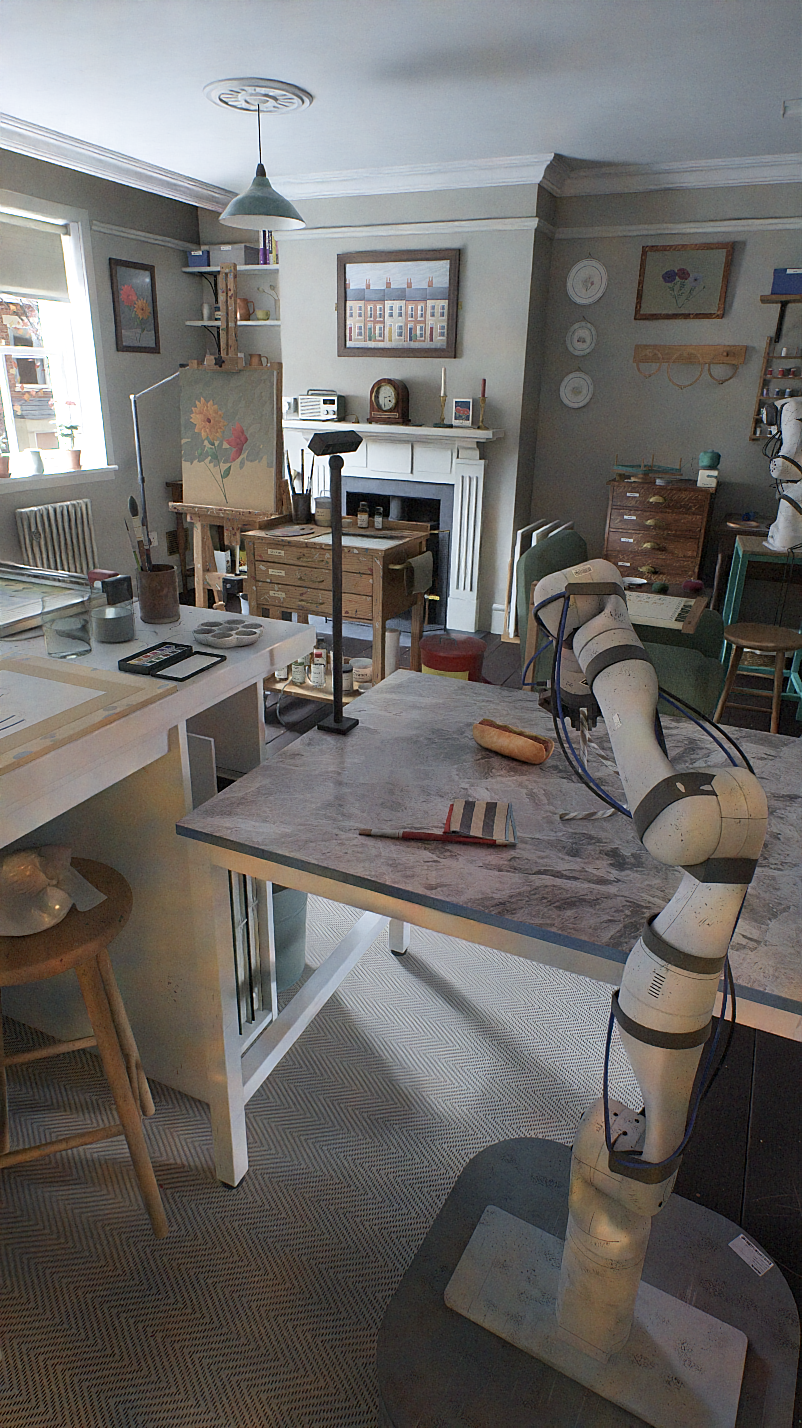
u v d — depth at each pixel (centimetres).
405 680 183.0
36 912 124.4
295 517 355.7
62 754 110.1
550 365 460.5
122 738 120.3
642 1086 84.6
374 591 316.3
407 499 494.3
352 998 198.8
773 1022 93.6
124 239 467.0
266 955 180.8
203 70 291.1
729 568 451.6
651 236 419.3
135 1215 146.5
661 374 438.8
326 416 476.5
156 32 259.5
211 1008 135.6
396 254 438.6
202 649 150.7
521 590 285.7
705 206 405.6
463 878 111.0
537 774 140.8
